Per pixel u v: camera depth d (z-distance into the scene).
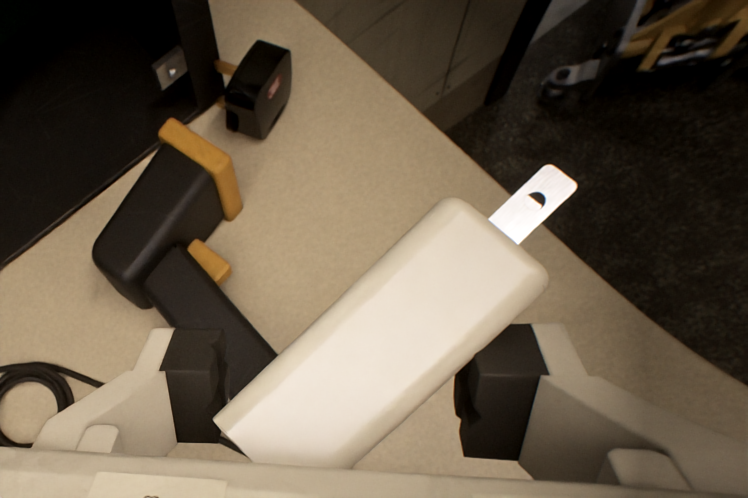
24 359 0.483
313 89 0.461
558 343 0.098
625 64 1.254
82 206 0.499
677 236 1.202
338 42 0.464
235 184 0.419
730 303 1.157
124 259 0.404
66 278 0.488
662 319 1.176
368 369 0.102
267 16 0.487
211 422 0.118
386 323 0.102
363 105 0.446
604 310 0.371
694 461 0.075
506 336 0.102
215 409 0.118
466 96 1.299
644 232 1.219
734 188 1.200
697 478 0.073
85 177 0.492
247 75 0.418
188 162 0.403
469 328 0.098
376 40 0.979
